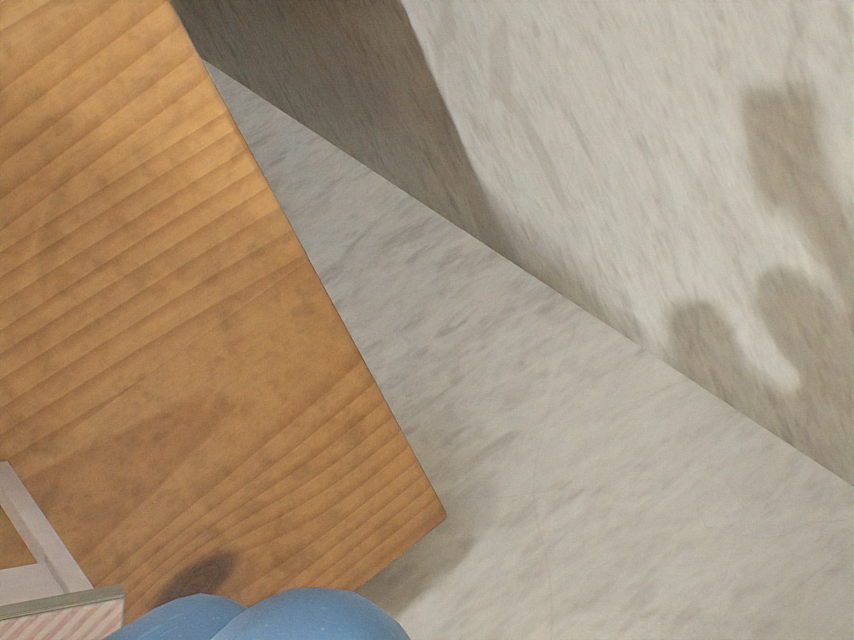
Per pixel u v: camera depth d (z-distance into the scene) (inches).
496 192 20.63
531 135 18.36
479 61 18.27
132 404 14.77
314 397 15.89
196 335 14.83
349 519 16.81
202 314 14.78
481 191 21.12
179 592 15.98
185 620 6.42
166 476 15.31
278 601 4.98
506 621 17.29
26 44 12.83
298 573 16.74
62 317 14.01
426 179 22.83
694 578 16.80
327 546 16.80
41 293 13.80
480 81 18.64
